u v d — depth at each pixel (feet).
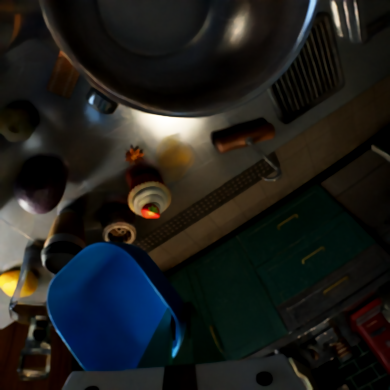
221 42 0.868
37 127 1.089
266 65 0.651
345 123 5.379
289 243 5.096
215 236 6.294
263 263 5.130
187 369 0.301
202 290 5.443
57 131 1.130
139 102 0.584
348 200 5.129
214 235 6.263
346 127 5.454
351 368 4.644
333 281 4.201
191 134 1.339
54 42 0.917
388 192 4.737
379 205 4.689
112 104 0.644
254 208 6.107
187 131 1.323
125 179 1.383
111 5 0.888
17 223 1.338
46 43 0.909
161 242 5.883
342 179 5.511
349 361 4.741
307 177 6.013
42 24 0.839
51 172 1.142
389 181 4.860
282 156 5.430
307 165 5.788
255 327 4.394
